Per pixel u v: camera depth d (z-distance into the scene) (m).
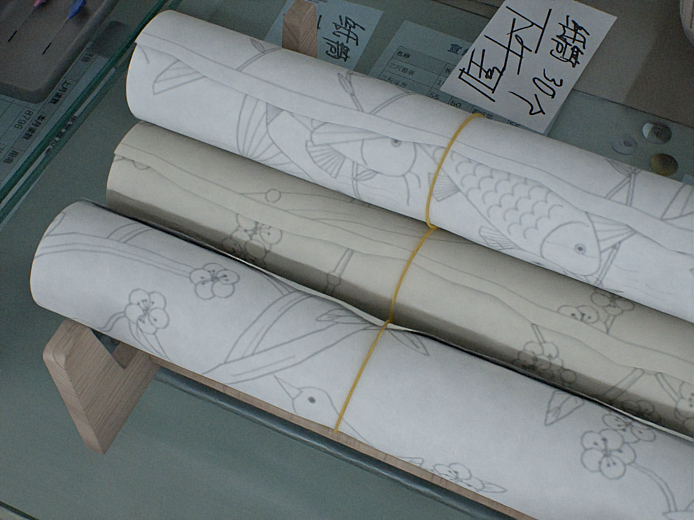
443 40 0.817
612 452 0.445
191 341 0.490
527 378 0.477
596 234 0.461
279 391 0.483
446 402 0.459
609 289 0.480
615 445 0.447
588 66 0.796
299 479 0.605
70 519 0.590
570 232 0.465
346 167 0.494
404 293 0.506
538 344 0.489
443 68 0.731
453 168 0.477
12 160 0.740
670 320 0.485
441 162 0.477
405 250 0.506
